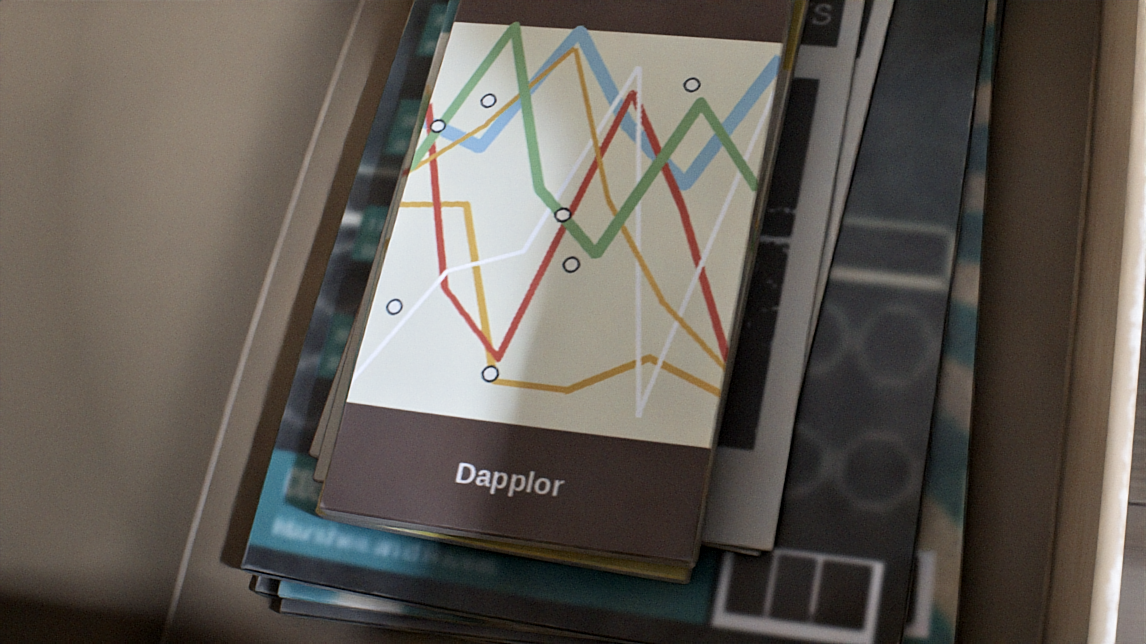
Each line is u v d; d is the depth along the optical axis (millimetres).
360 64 566
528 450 434
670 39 497
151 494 456
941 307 479
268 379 507
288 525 458
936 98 515
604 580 445
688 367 443
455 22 507
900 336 476
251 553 455
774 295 478
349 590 448
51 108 390
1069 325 498
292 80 531
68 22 393
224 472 492
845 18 525
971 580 461
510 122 486
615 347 448
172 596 471
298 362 485
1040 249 511
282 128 528
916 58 522
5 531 379
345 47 569
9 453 380
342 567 451
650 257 461
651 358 445
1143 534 468
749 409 461
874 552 444
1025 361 493
